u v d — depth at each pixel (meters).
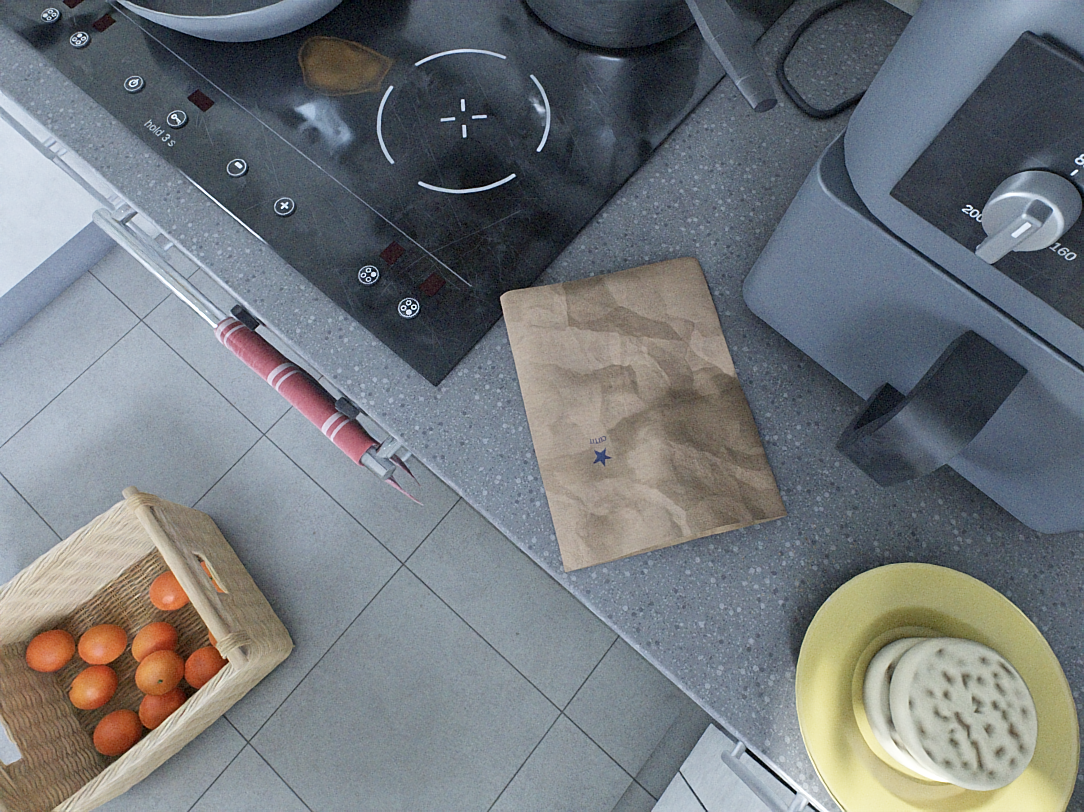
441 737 1.211
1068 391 0.303
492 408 0.459
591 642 1.260
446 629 1.270
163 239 1.549
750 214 0.506
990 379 0.311
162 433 1.399
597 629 1.267
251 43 0.557
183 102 0.538
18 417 1.414
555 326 0.466
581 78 0.542
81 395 1.428
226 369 1.444
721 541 0.429
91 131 0.537
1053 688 0.385
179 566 1.064
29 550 1.325
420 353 0.466
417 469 1.370
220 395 1.425
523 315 0.470
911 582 0.405
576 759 1.198
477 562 1.309
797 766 0.388
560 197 0.506
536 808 1.174
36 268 1.418
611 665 1.247
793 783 0.386
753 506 0.422
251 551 1.320
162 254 1.091
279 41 0.557
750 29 0.556
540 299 0.473
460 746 1.206
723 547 0.428
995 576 0.420
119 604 1.282
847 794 0.369
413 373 0.468
